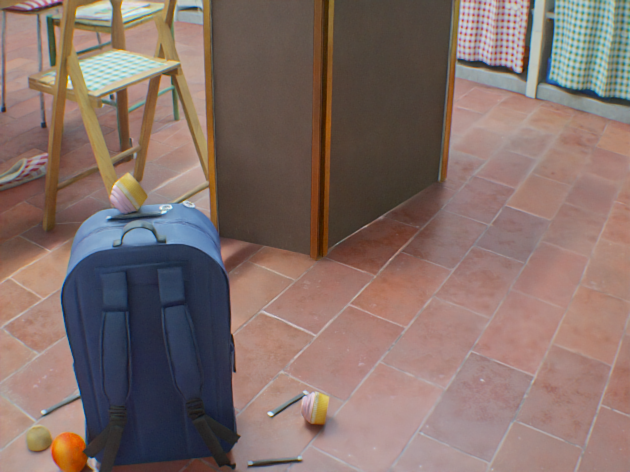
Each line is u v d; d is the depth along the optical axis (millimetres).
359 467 1385
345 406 1533
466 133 2874
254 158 1968
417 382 1601
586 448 1413
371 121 2040
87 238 1205
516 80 3339
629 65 3004
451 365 1650
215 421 1296
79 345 1223
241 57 1851
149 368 1273
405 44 2055
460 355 1682
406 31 2038
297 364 1649
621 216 2305
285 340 1723
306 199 1968
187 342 1203
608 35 2985
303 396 1558
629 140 2915
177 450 1372
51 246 2068
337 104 1891
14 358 1627
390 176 2213
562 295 1898
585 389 1571
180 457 1384
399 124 2162
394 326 1776
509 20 3265
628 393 1554
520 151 2739
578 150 2780
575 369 1633
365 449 1426
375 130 2070
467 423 1488
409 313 1823
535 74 3246
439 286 1930
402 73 2089
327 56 1779
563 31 3120
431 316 1813
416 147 2284
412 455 1412
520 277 1973
